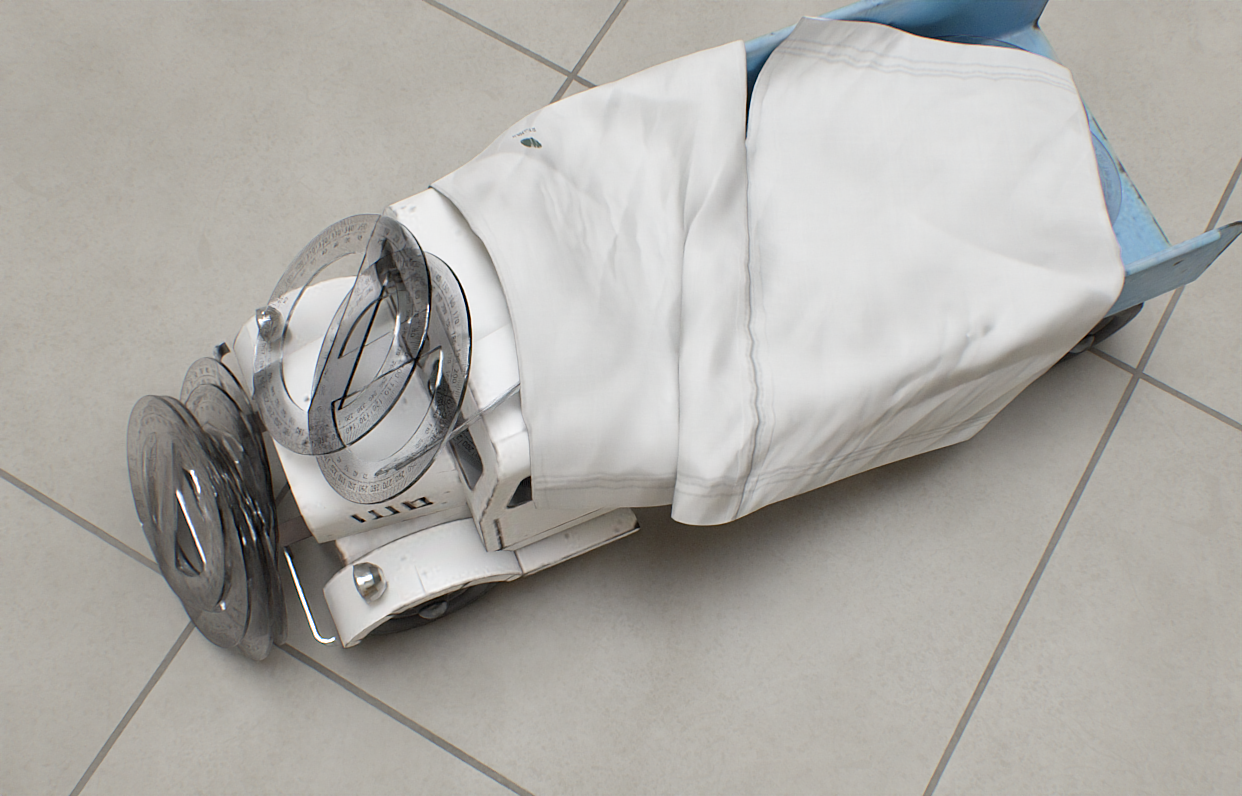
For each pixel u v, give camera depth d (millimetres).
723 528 683
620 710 654
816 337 564
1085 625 672
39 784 637
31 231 724
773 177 602
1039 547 683
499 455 530
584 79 760
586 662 660
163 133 743
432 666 658
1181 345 719
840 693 659
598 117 588
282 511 680
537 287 524
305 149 742
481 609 667
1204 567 682
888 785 646
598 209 574
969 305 564
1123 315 674
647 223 584
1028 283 567
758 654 664
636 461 541
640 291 563
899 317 564
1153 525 688
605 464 540
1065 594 676
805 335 564
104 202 730
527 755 646
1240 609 676
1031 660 666
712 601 671
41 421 691
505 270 523
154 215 728
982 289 568
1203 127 760
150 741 644
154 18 766
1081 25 778
